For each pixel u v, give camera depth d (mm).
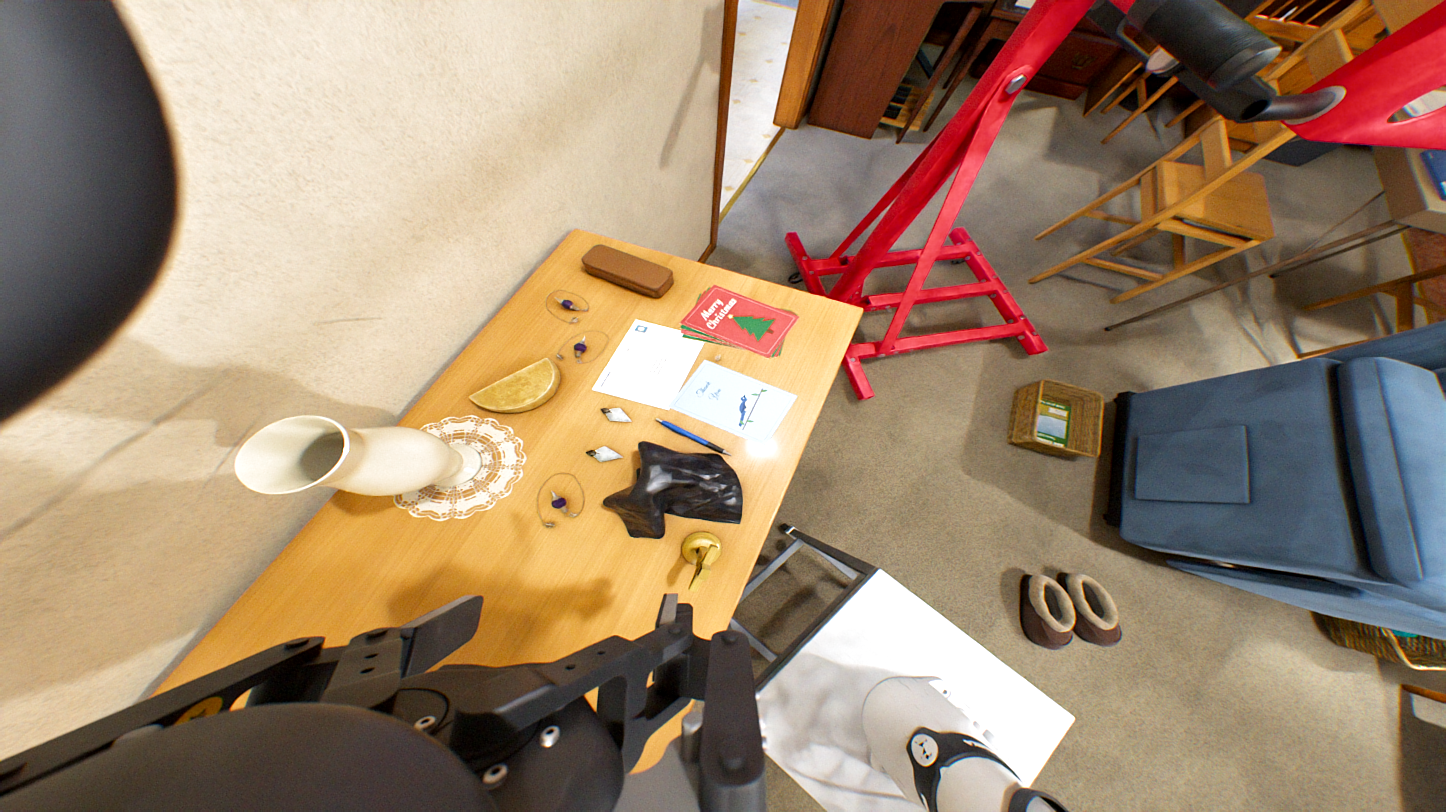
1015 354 1465
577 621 420
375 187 360
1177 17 334
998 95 599
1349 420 771
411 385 512
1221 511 888
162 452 312
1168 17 339
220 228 282
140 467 305
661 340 562
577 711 72
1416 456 691
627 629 420
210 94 249
